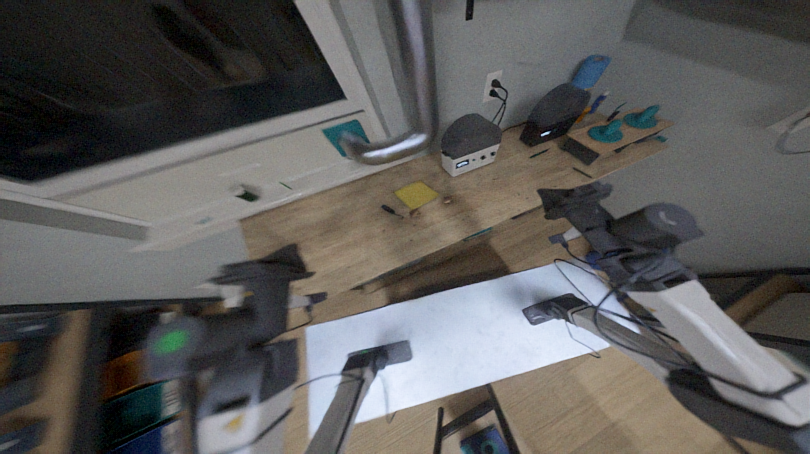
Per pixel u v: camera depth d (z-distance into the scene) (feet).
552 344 1.866
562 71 2.748
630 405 3.579
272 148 2.221
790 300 2.421
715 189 2.837
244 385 0.690
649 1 2.323
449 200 2.422
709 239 3.254
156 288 3.148
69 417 2.152
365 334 1.963
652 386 3.695
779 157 2.252
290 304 0.998
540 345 1.865
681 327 0.798
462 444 2.862
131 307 3.309
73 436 2.100
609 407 3.576
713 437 3.347
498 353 1.847
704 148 2.681
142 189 2.024
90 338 2.578
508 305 2.044
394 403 1.701
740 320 2.467
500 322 1.971
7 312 2.218
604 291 2.076
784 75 1.949
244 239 2.413
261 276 0.835
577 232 1.140
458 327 1.963
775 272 2.746
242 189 2.338
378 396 1.727
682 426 3.424
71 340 2.517
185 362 0.559
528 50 2.233
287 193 2.576
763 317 2.368
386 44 1.625
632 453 3.292
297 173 2.658
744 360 0.679
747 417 0.667
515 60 2.275
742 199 2.682
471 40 1.879
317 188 2.618
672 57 2.435
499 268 4.875
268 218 2.550
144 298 3.244
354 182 2.794
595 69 2.564
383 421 3.595
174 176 2.045
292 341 0.846
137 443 2.723
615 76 2.971
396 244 2.307
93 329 2.643
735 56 2.097
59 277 2.234
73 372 2.348
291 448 3.468
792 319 2.175
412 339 1.927
